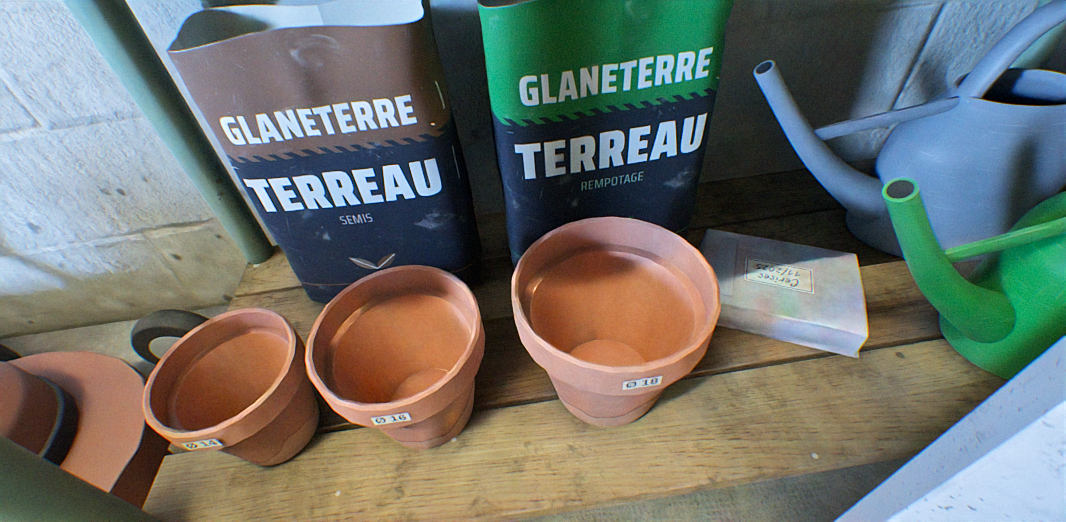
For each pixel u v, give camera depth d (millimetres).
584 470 452
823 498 570
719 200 721
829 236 643
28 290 826
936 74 730
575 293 509
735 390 495
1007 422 160
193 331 462
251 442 425
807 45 673
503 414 502
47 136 642
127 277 832
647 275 481
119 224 754
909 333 523
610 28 416
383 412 364
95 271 814
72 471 558
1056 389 143
